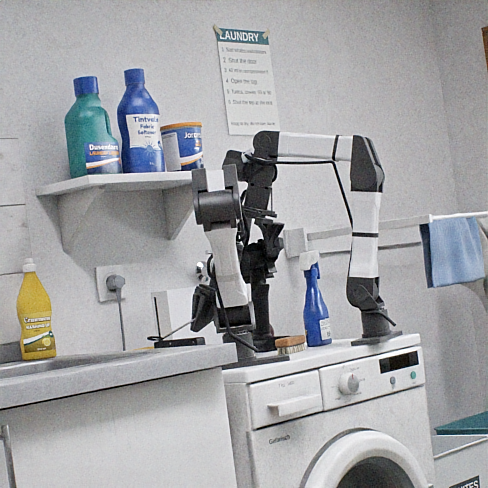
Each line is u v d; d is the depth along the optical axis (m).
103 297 2.946
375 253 2.800
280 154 2.847
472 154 4.052
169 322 2.841
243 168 2.884
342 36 3.752
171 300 2.846
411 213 3.908
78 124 2.798
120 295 2.950
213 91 3.314
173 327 2.841
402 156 3.907
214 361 2.339
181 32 3.250
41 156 2.870
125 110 2.922
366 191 2.780
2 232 2.756
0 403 1.978
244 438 2.447
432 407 3.878
